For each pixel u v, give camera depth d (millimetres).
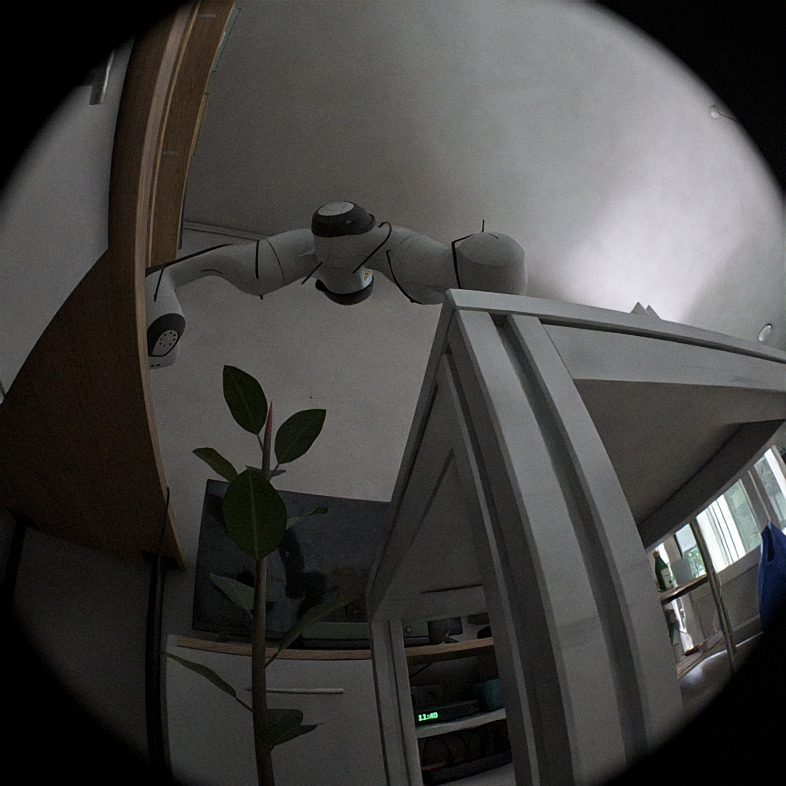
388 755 324
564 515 99
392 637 439
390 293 2289
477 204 2186
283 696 494
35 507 626
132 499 597
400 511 276
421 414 211
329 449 1409
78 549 797
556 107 1687
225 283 1810
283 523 476
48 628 594
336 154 1878
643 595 82
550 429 128
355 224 668
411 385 1807
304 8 1182
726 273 2596
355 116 1719
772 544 958
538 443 115
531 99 1660
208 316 1616
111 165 217
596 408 156
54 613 634
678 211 2171
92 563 796
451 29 1344
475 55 1466
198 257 707
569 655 72
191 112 1030
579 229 2332
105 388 395
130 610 771
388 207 2163
